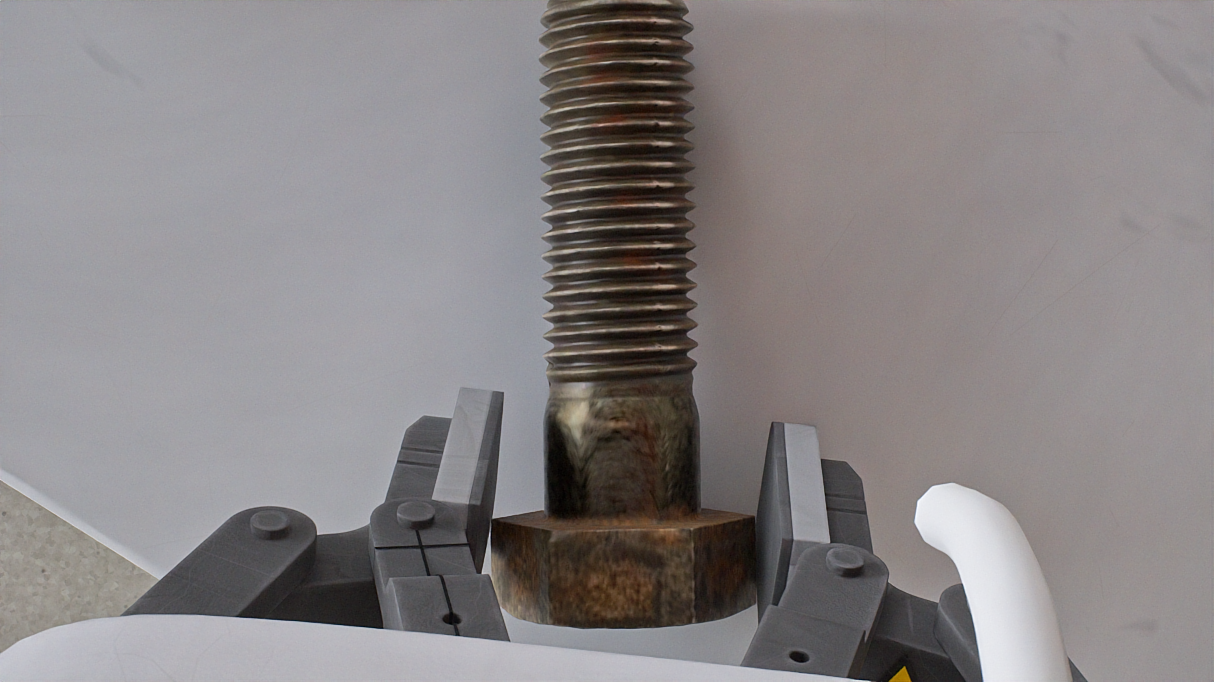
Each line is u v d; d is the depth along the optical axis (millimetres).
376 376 305
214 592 231
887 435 306
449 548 245
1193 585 307
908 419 305
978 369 305
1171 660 308
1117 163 302
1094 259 303
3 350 306
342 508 307
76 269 304
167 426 306
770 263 304
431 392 306
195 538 308
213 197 303
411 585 227
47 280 305
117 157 303
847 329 304
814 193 303
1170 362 304
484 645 119
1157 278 303
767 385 305
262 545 241
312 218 304
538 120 302
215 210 304
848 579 248
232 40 301
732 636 308
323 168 303
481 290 304
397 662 116
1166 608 307
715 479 306
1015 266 303
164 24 301
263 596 233
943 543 121
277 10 301
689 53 301
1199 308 304
